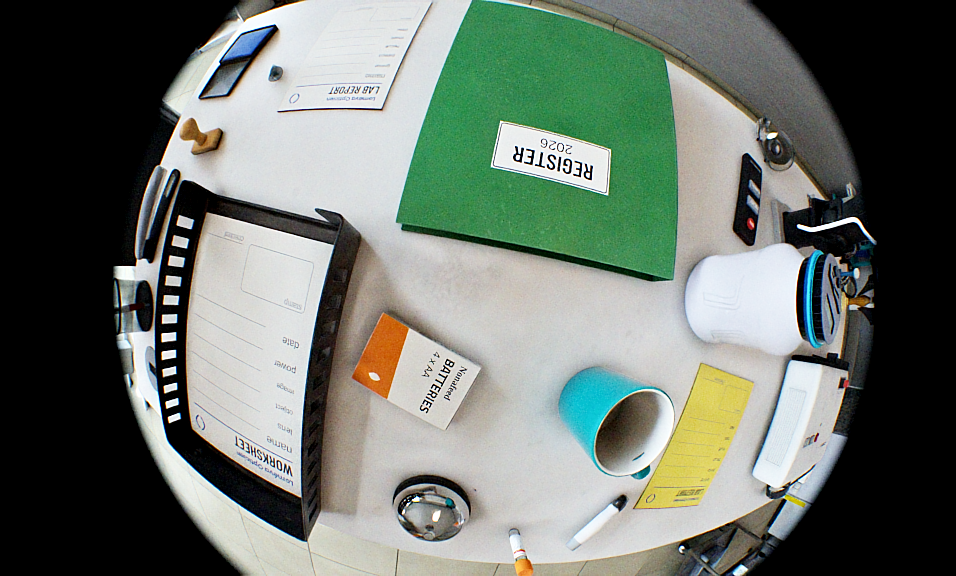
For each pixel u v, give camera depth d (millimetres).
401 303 287
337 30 279
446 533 239
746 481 343
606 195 275
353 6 282
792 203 368
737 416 333
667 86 290
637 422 264
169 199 239
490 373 295
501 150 267
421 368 270
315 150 279
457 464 289
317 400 270
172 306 219
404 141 291
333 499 269
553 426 301
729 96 1256
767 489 337
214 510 817
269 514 210
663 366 318
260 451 250
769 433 329
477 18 271
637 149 280
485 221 264
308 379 214
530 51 274
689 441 320
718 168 339
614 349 311
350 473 274
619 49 286
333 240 277
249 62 257
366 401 280
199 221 249
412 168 260
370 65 285
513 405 297
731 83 1163
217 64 250
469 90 267
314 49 276
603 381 251
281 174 273
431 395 270
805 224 287
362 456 277
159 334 193
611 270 310
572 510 302
